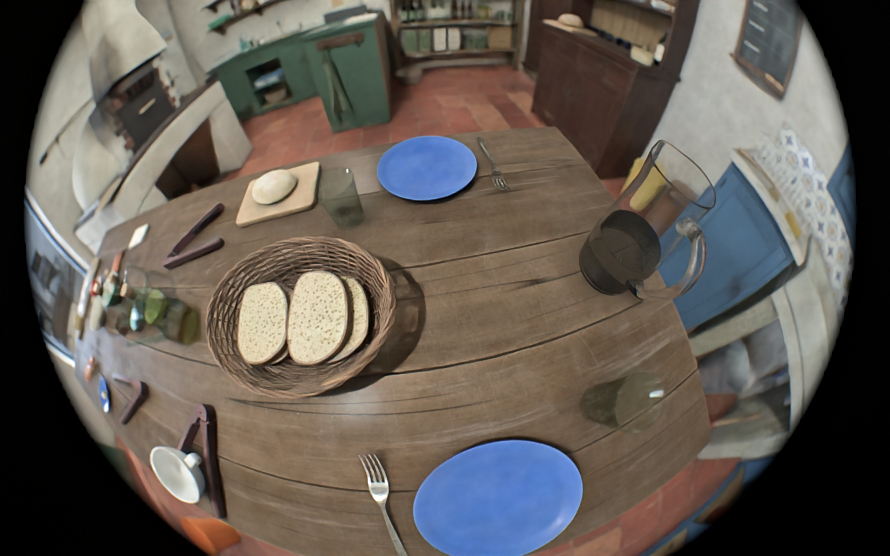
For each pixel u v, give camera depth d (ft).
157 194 2.783
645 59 2.760
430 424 0.735
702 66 2.240
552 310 1.012
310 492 0.471
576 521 0.328
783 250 0.772
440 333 0.983
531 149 1.759
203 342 0.862
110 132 1.545
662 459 0.407
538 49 7.624
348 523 0.386
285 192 1.431
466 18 8.174
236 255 1.245
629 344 0.849
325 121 7.235
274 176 1.449
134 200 2.145
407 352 0.932
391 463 0.620
